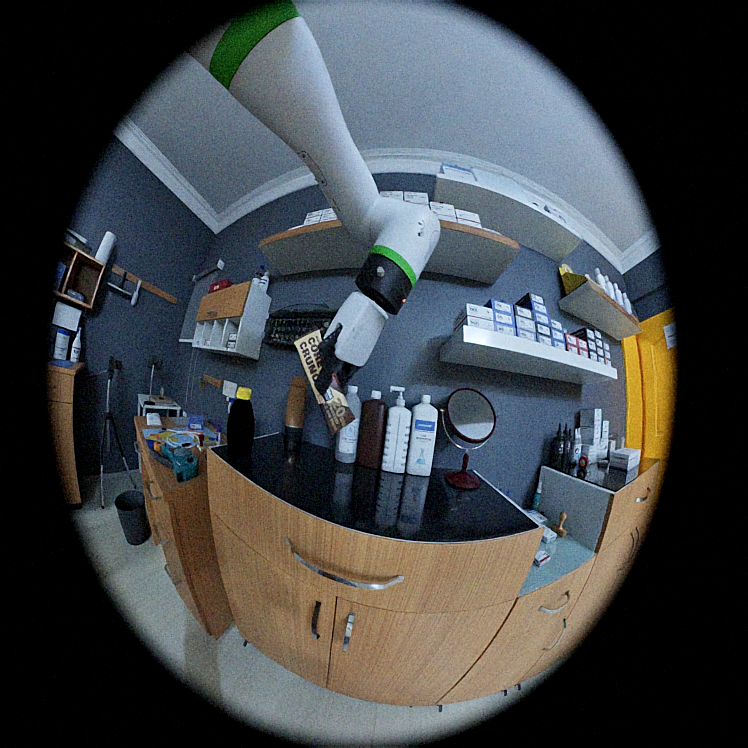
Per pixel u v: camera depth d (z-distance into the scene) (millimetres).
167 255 782
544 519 273
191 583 170
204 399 864
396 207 226
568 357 289
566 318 475
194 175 629
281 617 201
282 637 183
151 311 743
